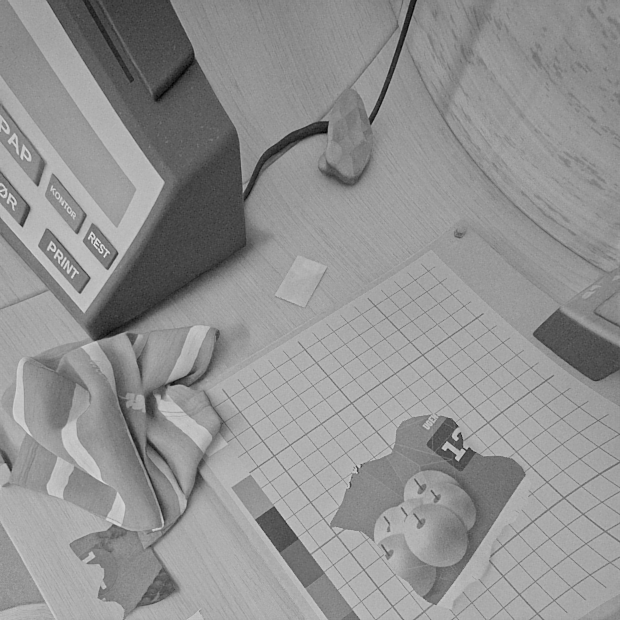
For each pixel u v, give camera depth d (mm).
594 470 366
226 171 373
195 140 358
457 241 440
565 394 388
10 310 431
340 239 465
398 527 341
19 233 404
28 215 399
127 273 375
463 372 395
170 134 358
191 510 371
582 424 379
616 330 367
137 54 364
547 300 417
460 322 412
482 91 470
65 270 387
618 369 376
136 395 380
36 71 382
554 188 446
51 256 391
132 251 367
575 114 430
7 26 386
